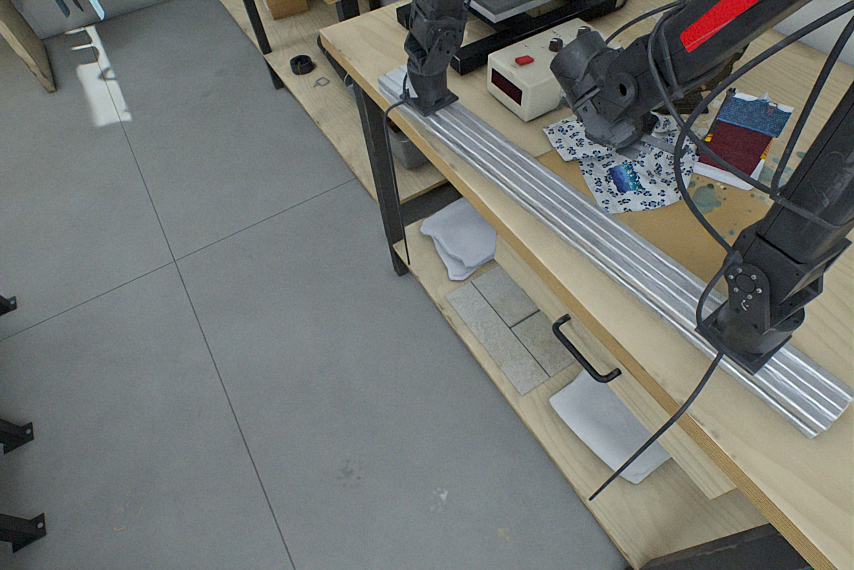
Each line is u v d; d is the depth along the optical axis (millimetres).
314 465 1331
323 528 1241
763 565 603
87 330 1617
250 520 1260
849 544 443
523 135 785
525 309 1366
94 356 1560
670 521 1051
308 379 1476
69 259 1799
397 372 1474
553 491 1263
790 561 553
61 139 2211
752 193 689
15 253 1830
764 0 337
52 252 1823
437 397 1423
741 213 669
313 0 2461
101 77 2486
